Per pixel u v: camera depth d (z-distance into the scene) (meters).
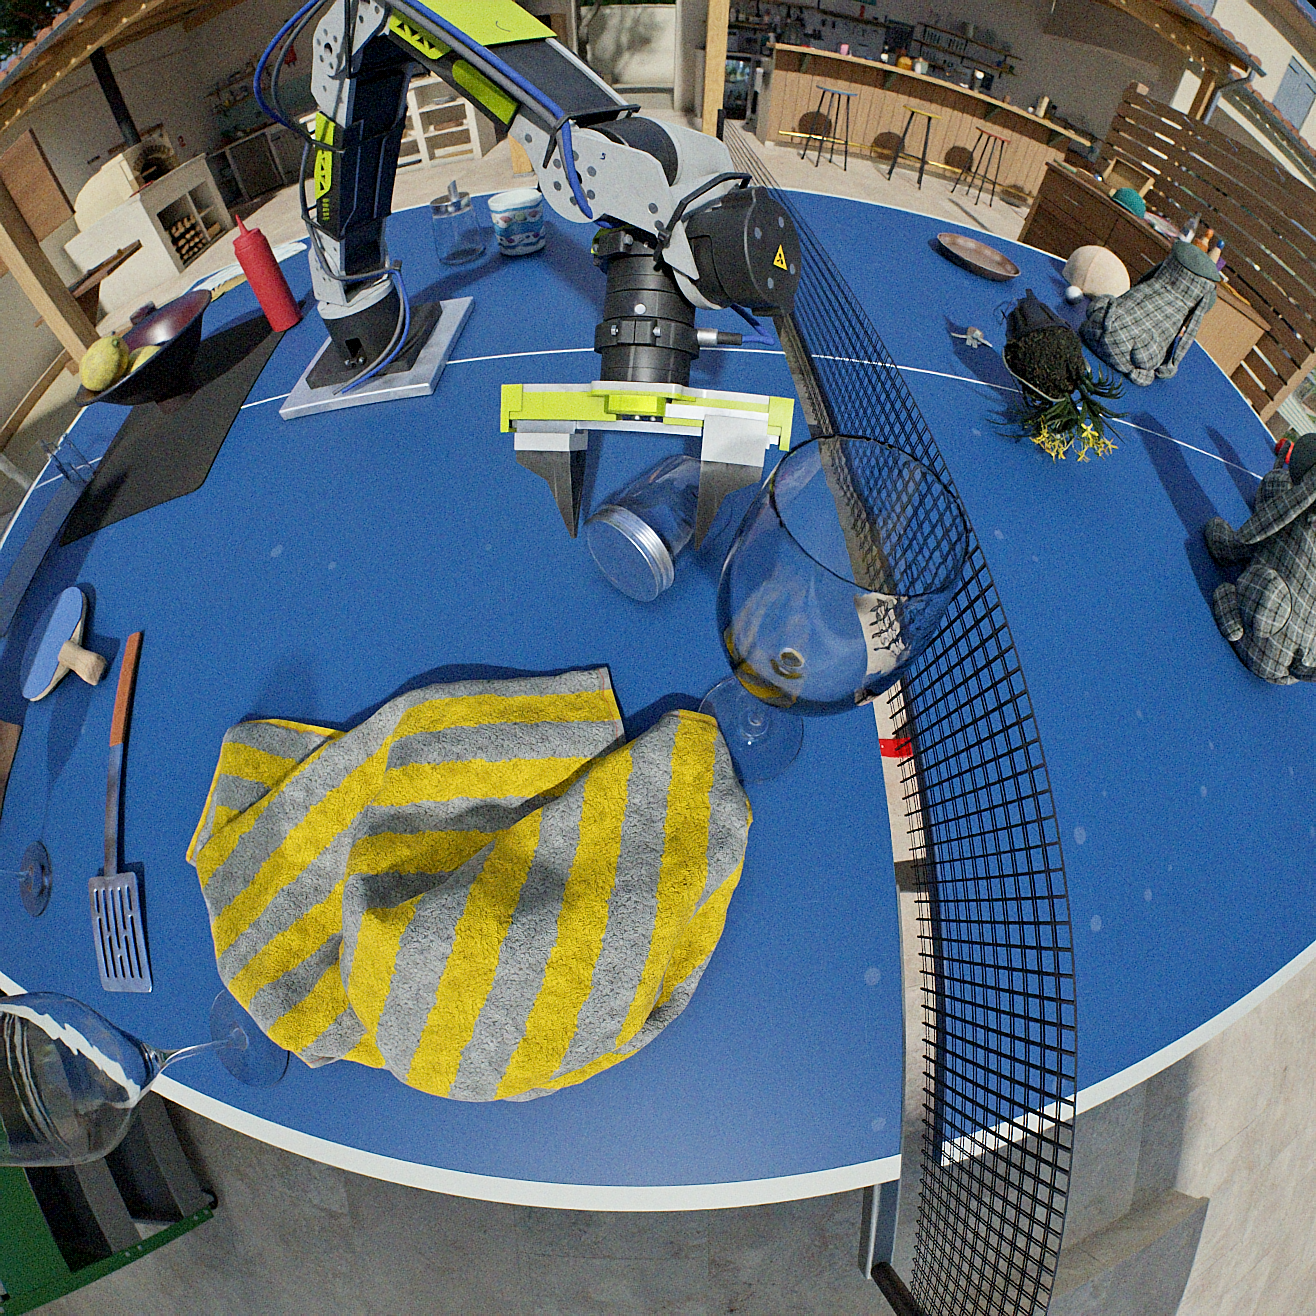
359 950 0.222
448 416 0.474
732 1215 0.710
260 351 0.569
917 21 2.581
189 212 2.666
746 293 0.223
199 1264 0.486
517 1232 0.685
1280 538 0.303
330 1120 0.232
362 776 0.311
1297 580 0.281
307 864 0.292
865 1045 0.262
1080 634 0.377
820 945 0.289
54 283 0.644
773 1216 0.704
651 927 0.248
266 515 0.430
